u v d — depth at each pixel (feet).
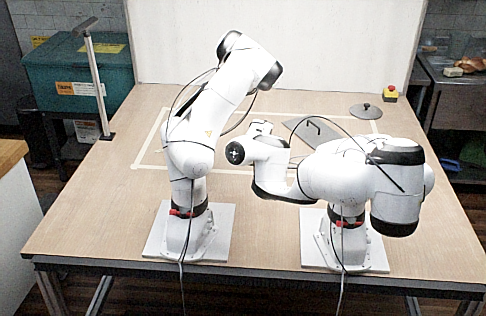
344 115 7.132
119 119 6.931
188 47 7.632
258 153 3.885
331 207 4.433
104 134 6.411
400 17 7.064
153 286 7.569
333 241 4.373
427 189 3.219
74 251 4.582
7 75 10.768
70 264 4.450
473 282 4.301
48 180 10.038
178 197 4.387
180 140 3.978
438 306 7.292
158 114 7.084
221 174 5.741
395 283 4.291
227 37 4.125
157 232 4.764
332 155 3.259
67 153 9.758
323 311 7.185
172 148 4.041
